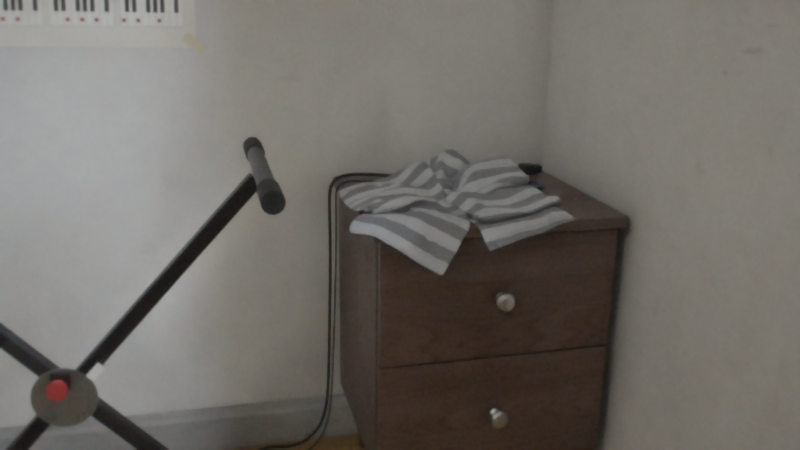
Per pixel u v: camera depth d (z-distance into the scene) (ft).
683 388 4.213
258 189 3.601
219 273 5.474
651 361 4.515
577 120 5.254
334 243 5.619
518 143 5.751
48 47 4.805
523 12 5.488
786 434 3.441
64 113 4.938
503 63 5.555
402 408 4.572
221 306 5.543
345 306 5.439
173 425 5.650
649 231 4.466
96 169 5.081
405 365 4.520
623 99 4.661
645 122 4.442
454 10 5.366
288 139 5.334
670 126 4.203
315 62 5.236
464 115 5.591
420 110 5.503
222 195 5.329
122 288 5.337
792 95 3.300
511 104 5.654
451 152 4.984
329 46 5.229
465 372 4.608
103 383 5.487
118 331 4.051
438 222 4.234
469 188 4.719
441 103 5.526
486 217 4.280
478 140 5.669
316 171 5.443
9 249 5.083
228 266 5.476
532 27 5.534
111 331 4.057
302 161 5.399
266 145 5.309
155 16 4.909
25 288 5.176
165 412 5.656
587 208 4.691
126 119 5.042
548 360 4.726
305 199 5.478
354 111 5.391
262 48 5.127
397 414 4.575
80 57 4.871
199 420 5.691
